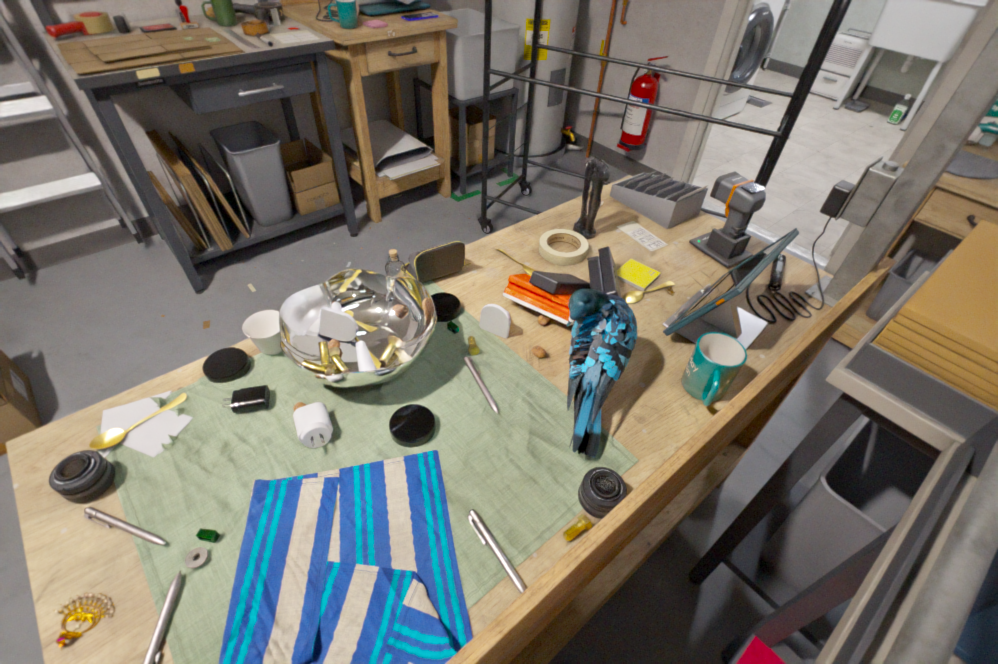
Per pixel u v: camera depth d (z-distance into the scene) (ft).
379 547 2.098
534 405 2.678
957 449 2.169
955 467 1.999
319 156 8.073
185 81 5.630
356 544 2.103
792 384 4.043
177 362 6.195
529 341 3.032
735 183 3.449
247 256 7.817
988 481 1.085
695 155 9.360
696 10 8.023
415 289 2.926
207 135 7.818
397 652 1.815
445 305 3.144
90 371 6.032
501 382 2.783
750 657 3.532
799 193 10.159
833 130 12.710
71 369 6.041
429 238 8.400
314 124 8.815
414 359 2.528
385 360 2.721
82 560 2.016
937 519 1.819
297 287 7.332
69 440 2.405
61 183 6.699
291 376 2.747
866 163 11.355
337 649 1.819
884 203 2.972
